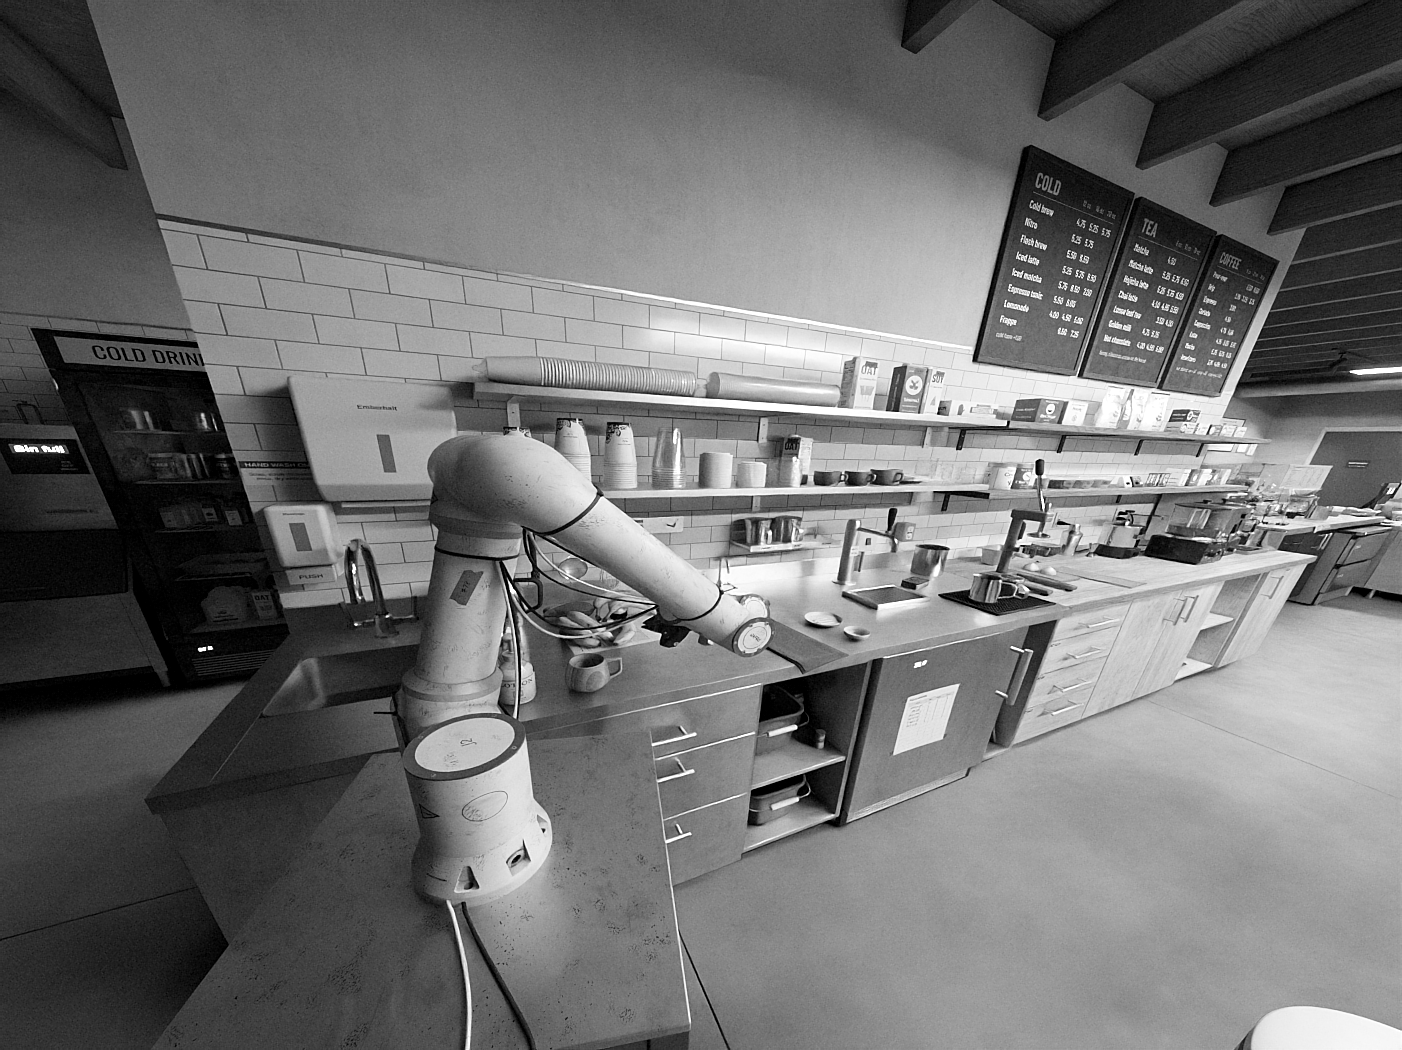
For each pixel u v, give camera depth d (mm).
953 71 1396
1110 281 1983
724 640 656
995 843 1495
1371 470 6554
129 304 2209
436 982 428
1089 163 1726
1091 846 1494
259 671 1009
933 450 1928
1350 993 1103
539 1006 412
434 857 495
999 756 1921
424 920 482
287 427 1064
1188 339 2354
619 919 489
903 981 1100
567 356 1247
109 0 775
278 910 487
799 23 1190
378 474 1059
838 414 1373
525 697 907
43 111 1690
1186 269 2149
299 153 922
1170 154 1743
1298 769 1896
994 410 1697
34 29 1568
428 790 455
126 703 2107
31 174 1970
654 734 1011
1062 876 1385
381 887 515
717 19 1118
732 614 632
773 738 1363
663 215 1220
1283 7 1363
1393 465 6393
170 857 1361
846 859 1421
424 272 1065
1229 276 2305
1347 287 3218
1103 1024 1029
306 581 1102
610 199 1160
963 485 1713
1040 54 1491
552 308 1193
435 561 548
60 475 1918
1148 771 1857
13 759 1737
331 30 883
